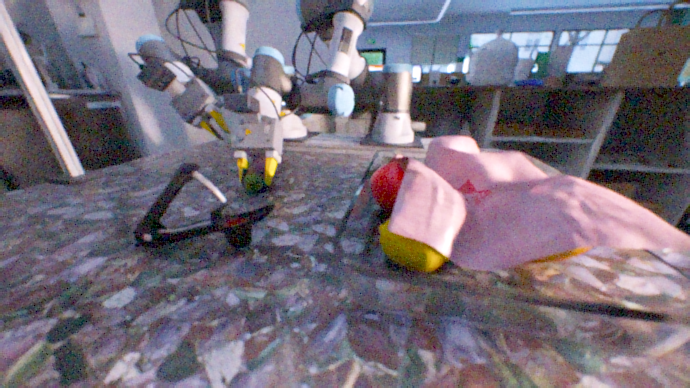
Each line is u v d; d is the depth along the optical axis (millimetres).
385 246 231
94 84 1381
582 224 203
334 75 470
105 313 199
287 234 311
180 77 460
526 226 225
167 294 218
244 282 233
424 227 213
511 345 177
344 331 186
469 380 155
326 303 211
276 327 189
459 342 179
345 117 1482
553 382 154
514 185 336
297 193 436
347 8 460
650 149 1500
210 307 206
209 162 618
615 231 196
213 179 501
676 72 1147
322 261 262
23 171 1112
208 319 195
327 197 421
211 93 471
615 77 1235
